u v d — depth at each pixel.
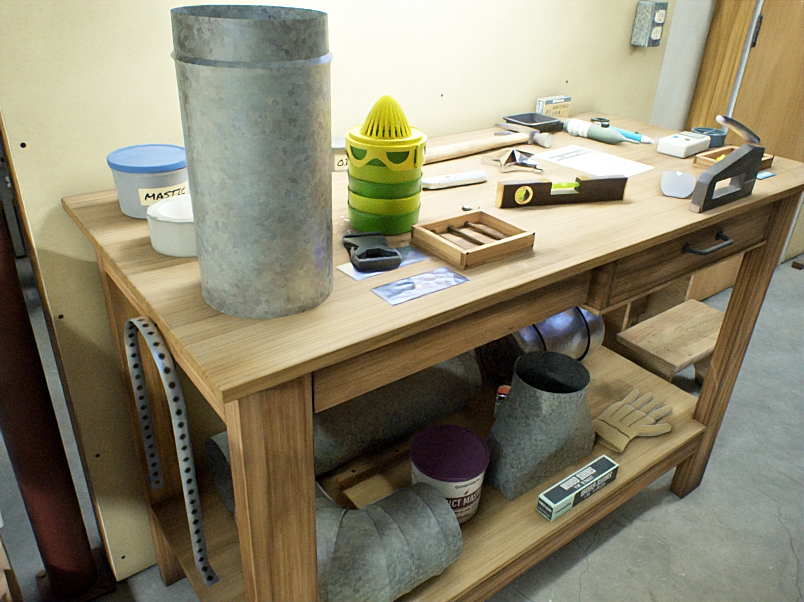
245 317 0.710
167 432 1.232
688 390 2.103
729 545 1.554
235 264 0.681
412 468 1.264
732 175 1.074
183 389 1.290
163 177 0.917
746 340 1.496
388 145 0.863
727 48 2.038
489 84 1.457
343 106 1.252
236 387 0.605
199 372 0.635
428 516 1.095
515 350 1.570
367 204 0.905
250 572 0.795
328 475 1.369
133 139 1.041
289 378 0.640
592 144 1.411
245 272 0.684
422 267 0.839
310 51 0.612
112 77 0.987
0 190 2.586
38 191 0.988
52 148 0.976
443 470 1.214
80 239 1.054
